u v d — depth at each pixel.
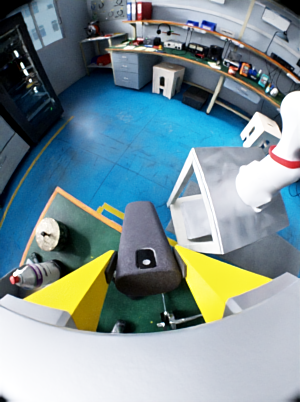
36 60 0.607
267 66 0.843
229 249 0.416
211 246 0.492
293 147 0.211
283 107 0.185
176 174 1.342
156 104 1.607
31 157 1.361
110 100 1.619
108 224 0.429
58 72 1.369
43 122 1.252
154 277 0.073
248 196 0.432
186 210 0.993
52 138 1.433
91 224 0.426
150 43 1.045
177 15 0.689
